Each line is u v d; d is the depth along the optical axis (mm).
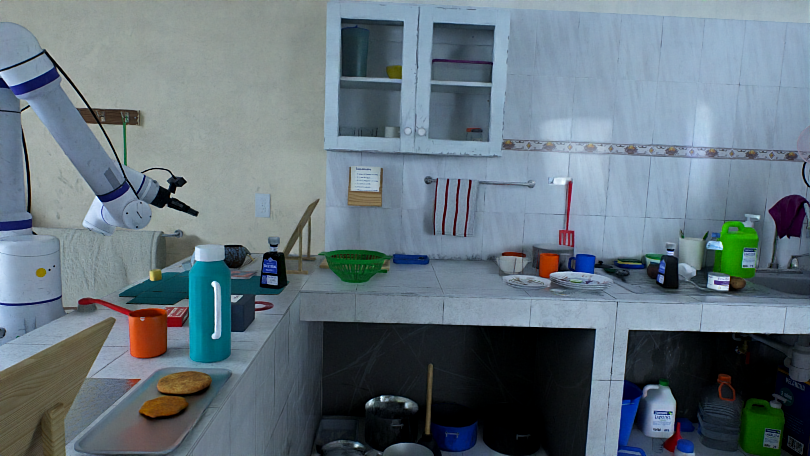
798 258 2728
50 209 2581
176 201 2012
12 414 480
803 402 2473
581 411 2094
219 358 1225
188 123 2553
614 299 1966
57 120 1568
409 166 2610
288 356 1735
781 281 2523
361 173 2562
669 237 2694
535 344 2740
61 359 514
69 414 954
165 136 2557
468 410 2628
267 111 2557
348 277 2057
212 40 2510
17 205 1612
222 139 2567
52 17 2475
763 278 2519
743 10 2569
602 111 2607
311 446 2404
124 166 1903
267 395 1433
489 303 1953
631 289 2128
